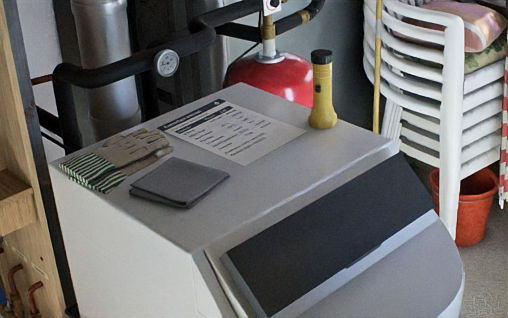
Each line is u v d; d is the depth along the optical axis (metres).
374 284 1.583
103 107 2.043
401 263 1.638
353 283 1.590
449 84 2.810
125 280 1.735
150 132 1.872
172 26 2.811
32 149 1.874
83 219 1.781
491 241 3.281
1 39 1.709
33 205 1.917
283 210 1.609
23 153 1.850
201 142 1.858
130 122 2.080
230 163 1.765
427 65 2.958
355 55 3.191
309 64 2.309
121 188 1.696
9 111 1.821
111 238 1.707
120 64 1.809
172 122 1.959
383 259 1.654
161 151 1.811
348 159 1.751
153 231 1.553
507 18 3.184
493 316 2.869
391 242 1.688
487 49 2.917
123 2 1.953
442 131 2.915
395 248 1.685
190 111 2.011
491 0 3.114
